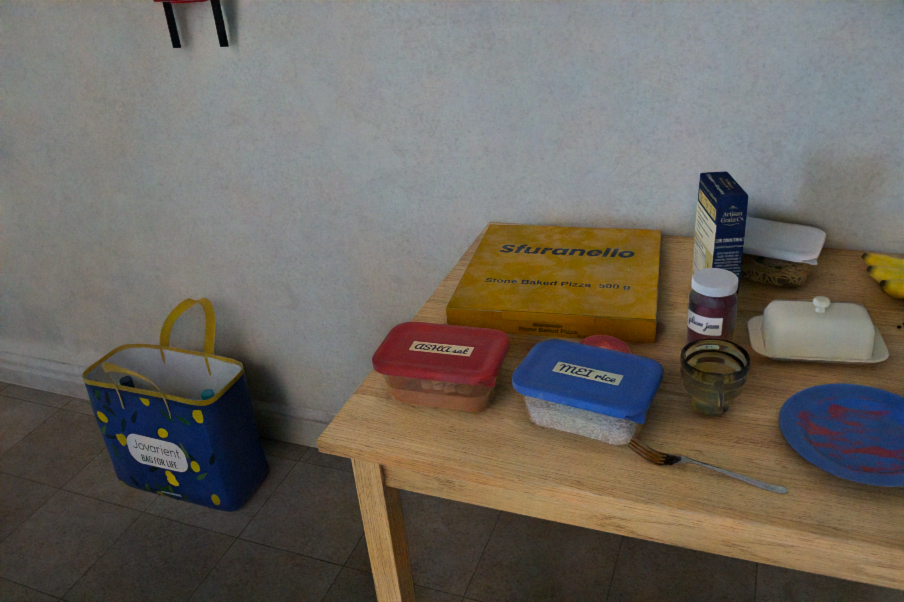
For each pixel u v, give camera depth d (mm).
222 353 2185
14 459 2267
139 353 2108
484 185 1635
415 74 1572
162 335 2073
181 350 2051
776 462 938
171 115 1850
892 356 1106
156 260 2106
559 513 1007
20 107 2023
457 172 1643
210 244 2003
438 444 1026
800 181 1395
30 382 2595
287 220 1872
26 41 1908
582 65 1441
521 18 1441
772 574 1680
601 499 919
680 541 956
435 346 1107
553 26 1426
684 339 1195
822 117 1330
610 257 1366
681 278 1365
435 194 1688
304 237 1878
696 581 1684
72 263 2243
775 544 905
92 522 2007
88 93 1914
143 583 1811
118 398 1945
